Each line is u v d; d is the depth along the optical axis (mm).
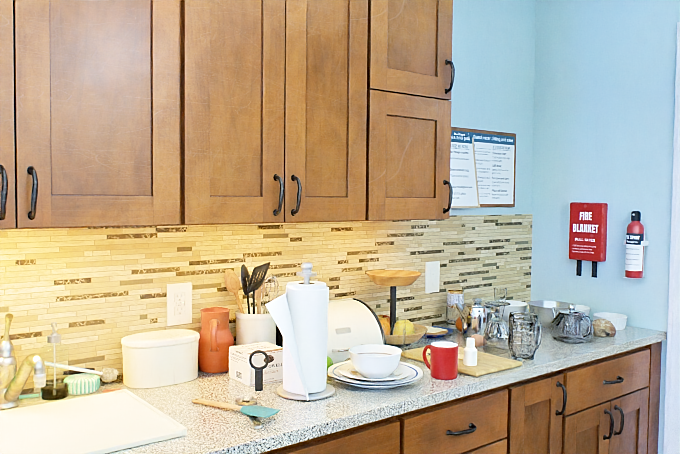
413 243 2617
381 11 2031
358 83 1985
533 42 3067
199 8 1650
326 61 1917
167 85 1606
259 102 1781
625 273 2702
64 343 1791
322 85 1911
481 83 2847
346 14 1955
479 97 2842
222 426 1515
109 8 1518
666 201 2628
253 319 2008
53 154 1455
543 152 3055
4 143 1385
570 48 2937
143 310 1928
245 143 1759
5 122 1385
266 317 2019
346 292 2411
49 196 1446
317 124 1906
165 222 1619
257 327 2012
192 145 1655
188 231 2008
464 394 1865
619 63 2764
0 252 1682
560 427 2219
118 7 1531
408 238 2598
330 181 1945
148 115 1588
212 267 2064
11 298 1703
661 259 2648
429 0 2171
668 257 2627
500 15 2908
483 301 2907
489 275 2926
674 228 2585
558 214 3003
